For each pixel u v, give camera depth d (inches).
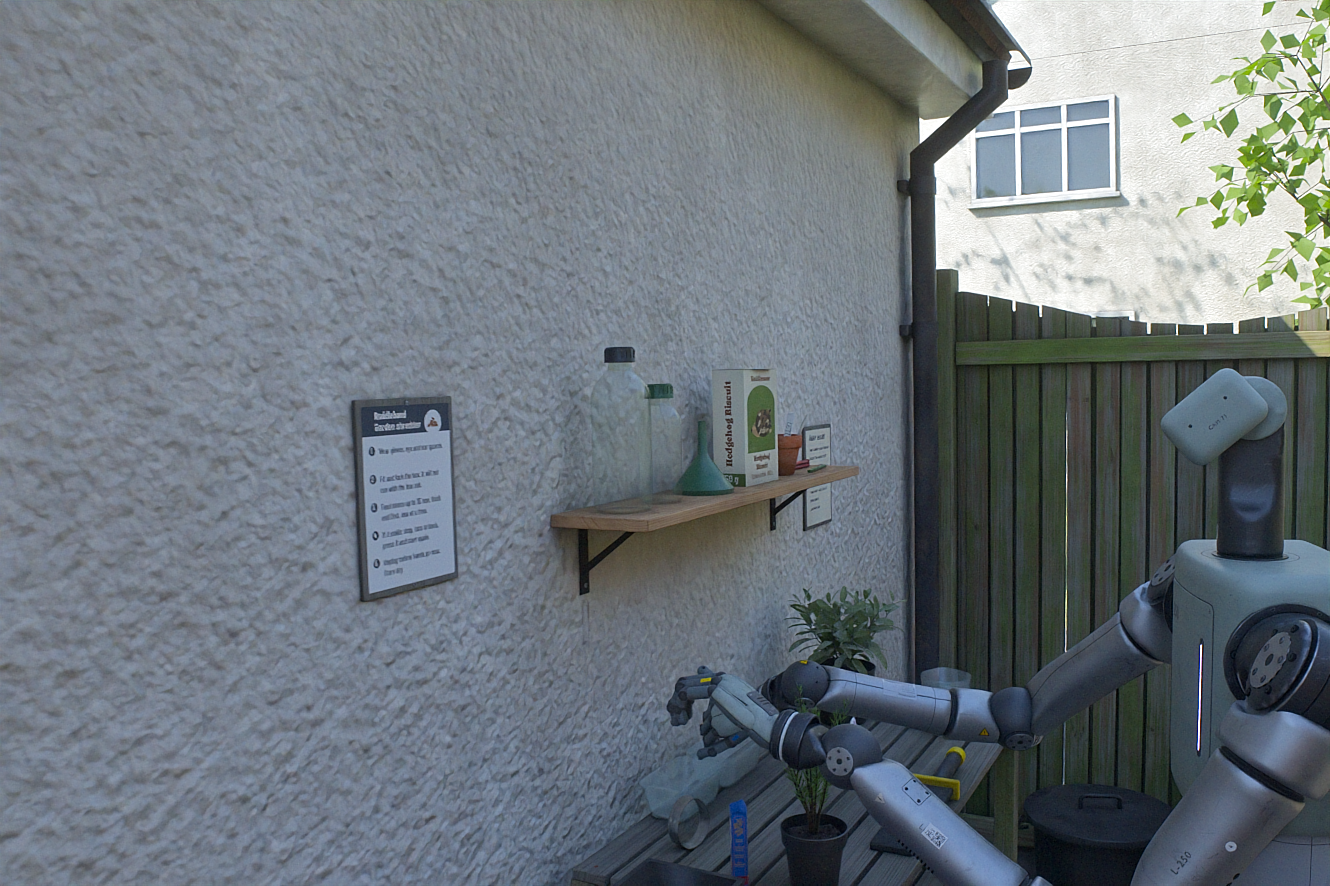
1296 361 106.62
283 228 43.59
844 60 100.16
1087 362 115.86
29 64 34.14
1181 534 112.46
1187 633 48.18
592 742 64.28
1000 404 120.76
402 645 49.99
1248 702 40.20
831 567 99.28
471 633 54.37
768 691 65.54
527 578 58.47
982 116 112.30
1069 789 113.96
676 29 72.38
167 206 38.84
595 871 59.29
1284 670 38.43
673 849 61.89
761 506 85.36
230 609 41.53
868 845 61.66
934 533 117.84
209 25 40.21
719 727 67.55
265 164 42.72
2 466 33.68
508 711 57.09
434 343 51.72
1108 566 116.26
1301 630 39.00
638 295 68.41
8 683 33.86
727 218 79.49
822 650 84.03
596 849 64.77
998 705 64.02
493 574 55.88
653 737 70.71
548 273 59.85
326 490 45.83
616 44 65.74
